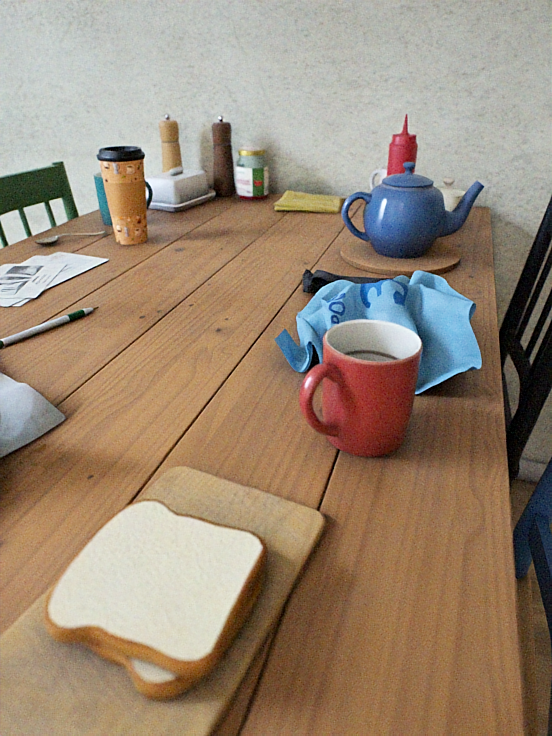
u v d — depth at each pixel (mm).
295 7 1205
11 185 1162
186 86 1354
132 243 1021
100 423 527
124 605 316
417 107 1225
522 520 690
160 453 487
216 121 1372
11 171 1620
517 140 1197
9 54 1452
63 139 1521
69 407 551
